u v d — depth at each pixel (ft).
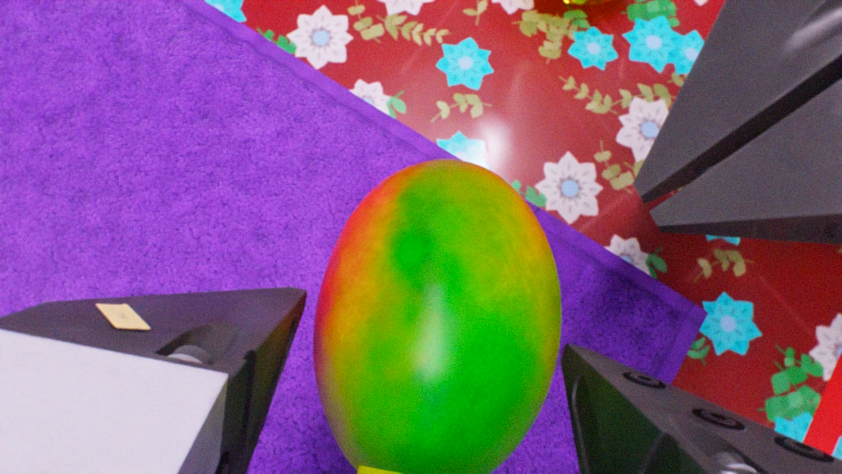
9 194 0.911
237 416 0.284
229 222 0.916
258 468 0.827
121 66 0.976
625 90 1.025
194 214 0.917
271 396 0.370
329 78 0.988
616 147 0.996
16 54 0.972
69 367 0.216
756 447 0.300
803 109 0.380
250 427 0.314
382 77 1.009
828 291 0.948
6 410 0.194
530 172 0.977
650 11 1.069
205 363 0.257
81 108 0.953
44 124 0.943
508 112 1.003
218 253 0.903
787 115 0.415
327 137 0.961
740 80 0.410
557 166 0.982
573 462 0.849
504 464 0.844
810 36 0.385
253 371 0.289
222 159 0.942
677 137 0.438
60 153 0.932
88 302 0.299
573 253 0.930
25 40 0.979
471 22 1.045
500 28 1.045
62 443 0.187
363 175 0.947
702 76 0.429
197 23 1.003
